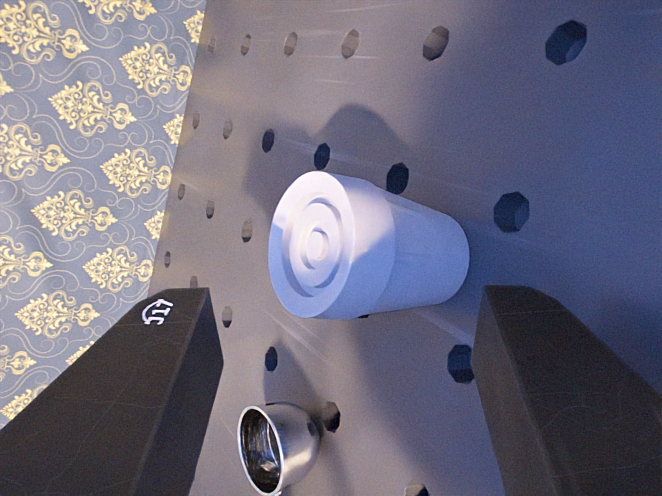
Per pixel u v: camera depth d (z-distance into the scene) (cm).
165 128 36.7
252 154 28.5
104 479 8.0
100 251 36.5
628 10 13.4
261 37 29.0
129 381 9.6
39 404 9.2
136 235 37.7
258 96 28.6
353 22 22.5
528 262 15.0
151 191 37.4
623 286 12.9
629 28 13.4
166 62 35.4
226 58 32.4
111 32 33.0
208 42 34.8
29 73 31.1
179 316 11.1
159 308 11.3
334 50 23.4
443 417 16.8
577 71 14.4
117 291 38.1
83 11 31.7
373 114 20.9
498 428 10.7
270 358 25.8
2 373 35.1
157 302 11.5
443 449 16.7
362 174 21.1
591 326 13.4
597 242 13.5
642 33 13.1
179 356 10.1
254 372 26.2
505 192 15.8
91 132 34.0
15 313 34.5
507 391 10.0
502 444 10.4
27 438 8.6
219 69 33.0
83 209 35.1
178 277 35.1
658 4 12.9
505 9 16.4
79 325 37.2
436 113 18.3
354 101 22.0
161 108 36.1
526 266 15.0
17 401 36.2
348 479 20.1
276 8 28.0
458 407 16.4
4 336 34.5
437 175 18.0
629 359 12.6
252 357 26.5
